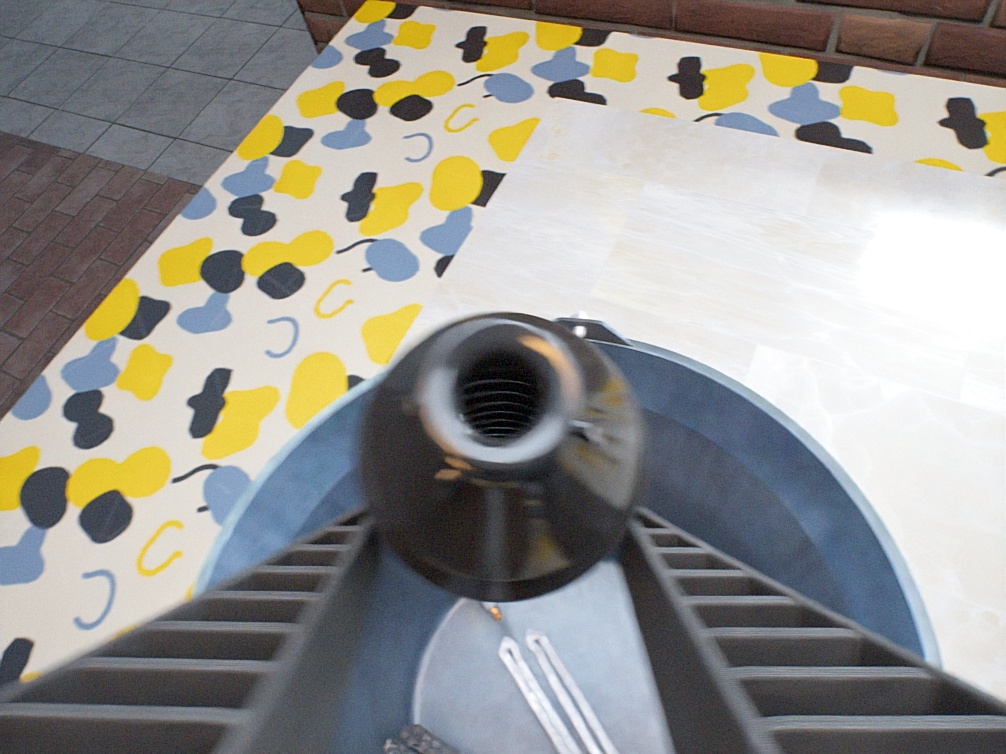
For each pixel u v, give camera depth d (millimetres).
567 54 869
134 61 2526
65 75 2559
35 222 2132
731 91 785
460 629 522
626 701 478
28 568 619
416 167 807
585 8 1023
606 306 659
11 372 1818
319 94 913
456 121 837
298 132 878
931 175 675
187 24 2595
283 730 73
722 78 798
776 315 623
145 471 652
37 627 588
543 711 471
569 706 474
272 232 791
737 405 336
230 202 831
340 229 775
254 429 655
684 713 86
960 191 660
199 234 810
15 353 1852
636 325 643
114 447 672
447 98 863
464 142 815
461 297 695
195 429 667
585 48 869
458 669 507
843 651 83
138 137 2270
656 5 970
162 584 589
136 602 584
